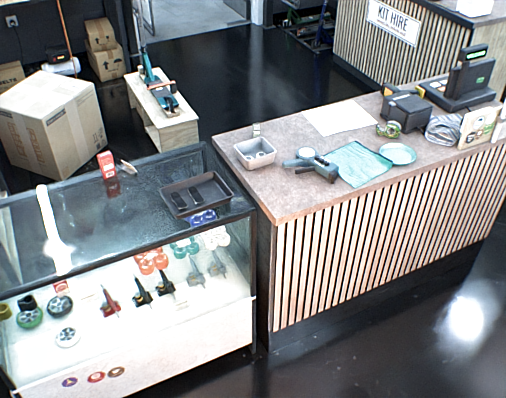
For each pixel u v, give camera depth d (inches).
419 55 143.00
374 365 89.76
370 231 81.11
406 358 90.77
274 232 70.27
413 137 82.26
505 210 121.67
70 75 177.89
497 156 85.67
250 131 83.67
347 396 85.22
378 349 92.31
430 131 83.36
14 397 69.62
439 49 135.31
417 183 78.85
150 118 133.44
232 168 77.58
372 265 88.66
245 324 84.40
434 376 87.87
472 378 87.40
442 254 99.43
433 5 131.28
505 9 129.48
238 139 81.86
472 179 86.44
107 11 178.03
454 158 78.88
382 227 82.09
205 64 183.43
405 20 143.33
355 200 73.79
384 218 80.68
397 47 150.94
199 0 236.99
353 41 170.04
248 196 74.70
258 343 93.50
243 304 80.33
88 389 75.26
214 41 199.42
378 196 75.96
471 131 77.57
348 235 78.77
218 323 80.40
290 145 80.50
